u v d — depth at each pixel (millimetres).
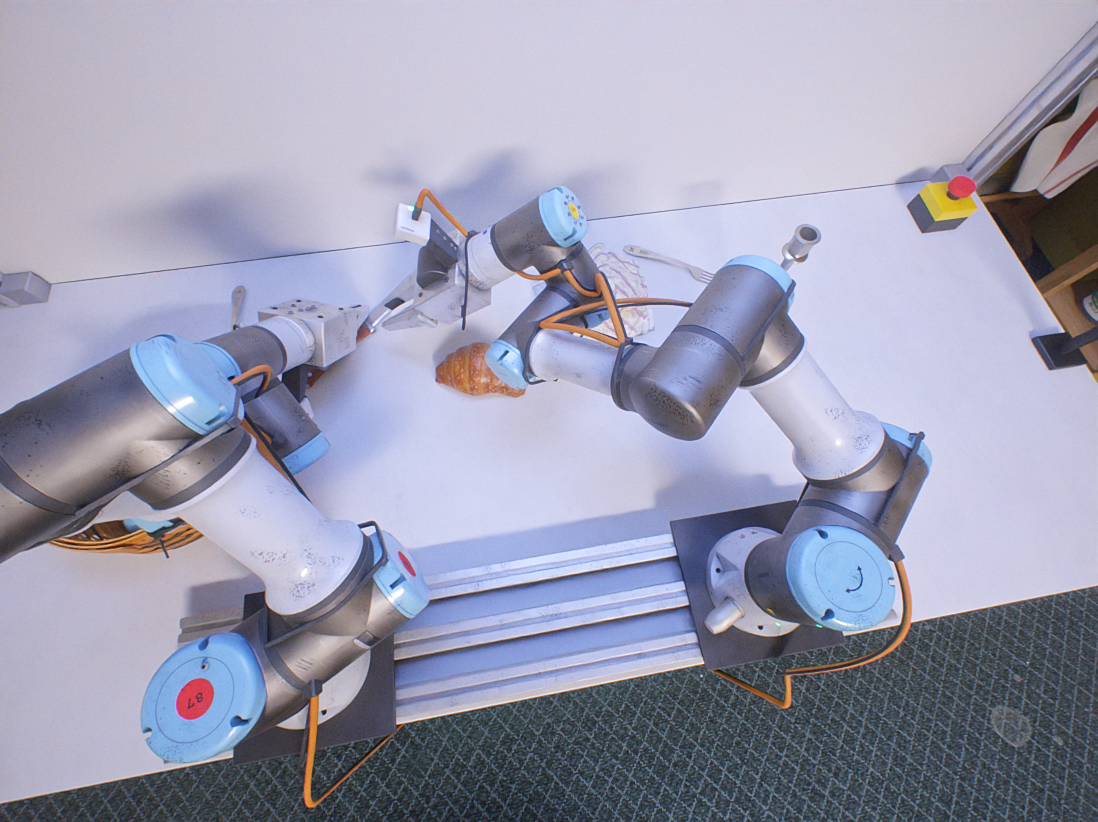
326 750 1185
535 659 596
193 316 774
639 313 755
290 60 544
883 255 849
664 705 1235
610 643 609
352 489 676
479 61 579
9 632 600
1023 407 744
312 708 421
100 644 598
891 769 1194
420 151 679
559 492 680
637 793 1165
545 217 500
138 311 776
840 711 1238
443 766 1178
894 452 455
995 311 809
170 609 614
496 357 515
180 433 296
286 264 816
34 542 293
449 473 687
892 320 798
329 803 1146
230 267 811
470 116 643
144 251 762
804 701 1245
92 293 787
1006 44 677
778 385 427
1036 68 723
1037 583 647
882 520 440
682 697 1243
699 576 607
